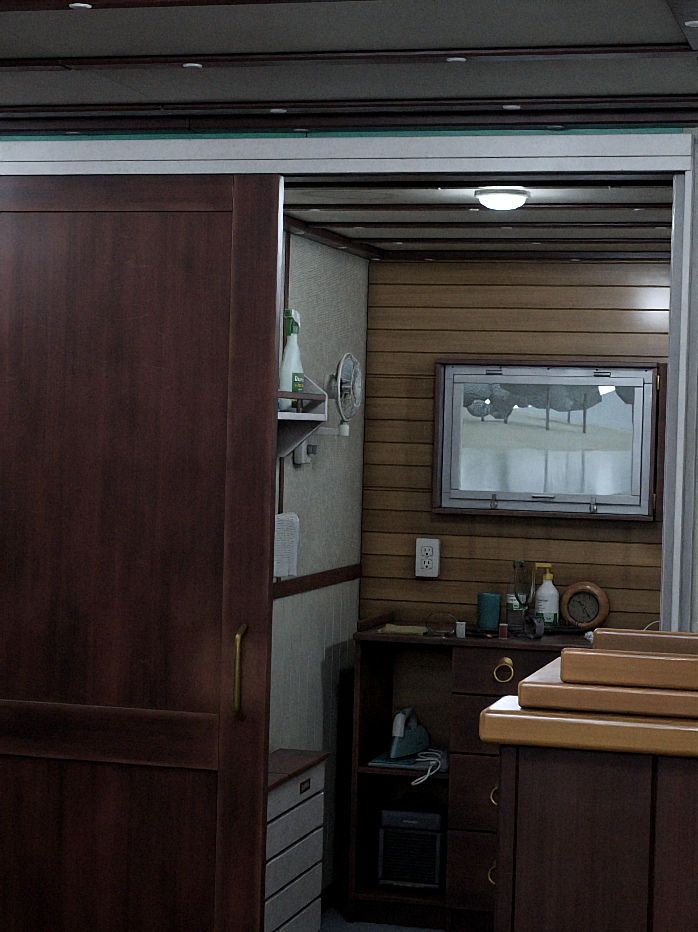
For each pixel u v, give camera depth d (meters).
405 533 6.281
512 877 1.460
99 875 3.666
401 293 6.267
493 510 6.135
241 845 3.585
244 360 3.571
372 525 6.302
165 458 3.621
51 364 3.677
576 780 1.448
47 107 3.505
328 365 5.894
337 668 6.097
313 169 3.522
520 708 1.461
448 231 5.574
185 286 3.607
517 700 1.503
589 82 3.133
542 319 6.152
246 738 3.580
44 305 3.679
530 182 4.388
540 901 1.457
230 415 3.579
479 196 4.592
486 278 6.196
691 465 3.402
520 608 6.091
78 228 3.659
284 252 5.441
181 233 3.607
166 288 3.616
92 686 3.664
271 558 3.577
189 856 3.620
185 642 3.616
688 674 1.428
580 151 3.399
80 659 3.670
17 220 3.690
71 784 3.678
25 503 3.694
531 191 4.586
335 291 5.940
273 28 2.772
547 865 1.455
